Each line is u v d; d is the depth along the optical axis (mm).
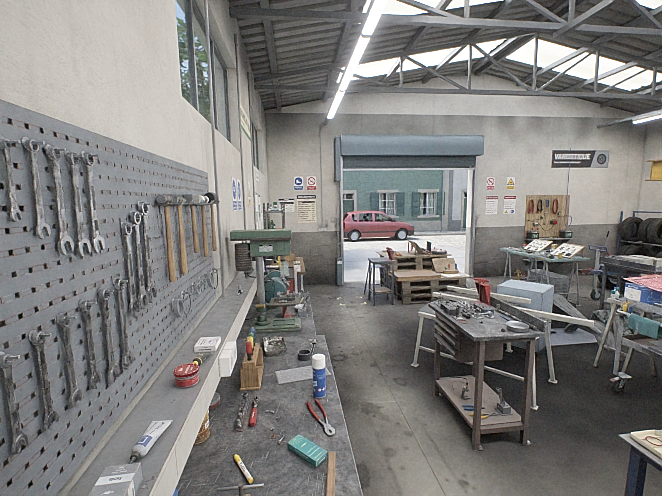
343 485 1107
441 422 2776
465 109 7365
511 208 7803
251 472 1167
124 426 935
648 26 4917
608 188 8015
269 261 5120
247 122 3984
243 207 3469
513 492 2089
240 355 2078
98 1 898
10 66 605
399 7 3969
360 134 6928
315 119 7039
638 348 2935
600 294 5962
